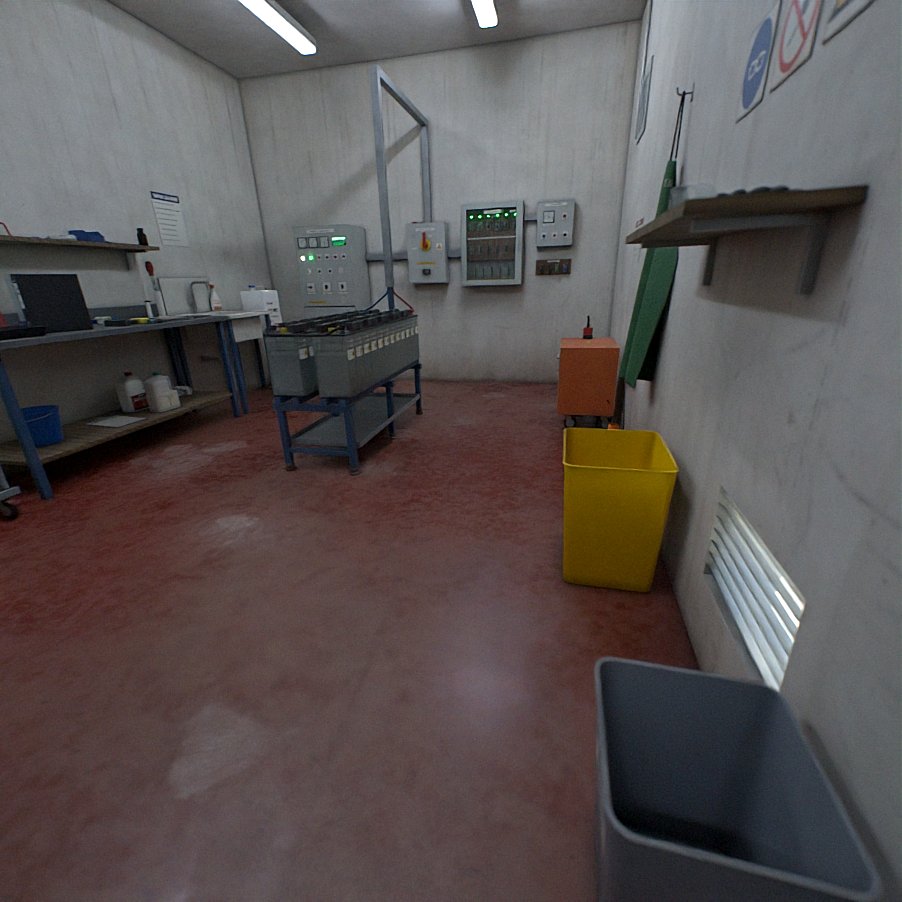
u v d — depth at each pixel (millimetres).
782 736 783
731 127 1402
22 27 2908
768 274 1070
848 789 702
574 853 954
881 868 632
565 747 1161
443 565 1897
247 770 1133
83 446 2786
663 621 1563
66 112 3160
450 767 1122
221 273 4587
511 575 1821
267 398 4711
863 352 718
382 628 1567
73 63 3193
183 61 4049
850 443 734
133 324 3180
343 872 936
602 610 1620
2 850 1002
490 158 4405
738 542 1222
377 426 3193
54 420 2783
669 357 1998
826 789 664
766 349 1053
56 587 1846
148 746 1202
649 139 2963
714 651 1268
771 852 786
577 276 4583
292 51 4149
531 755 1144
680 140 2074
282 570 1899
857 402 724
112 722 1271
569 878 917
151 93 3763
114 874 951
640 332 2179
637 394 2771
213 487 2693
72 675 1429
